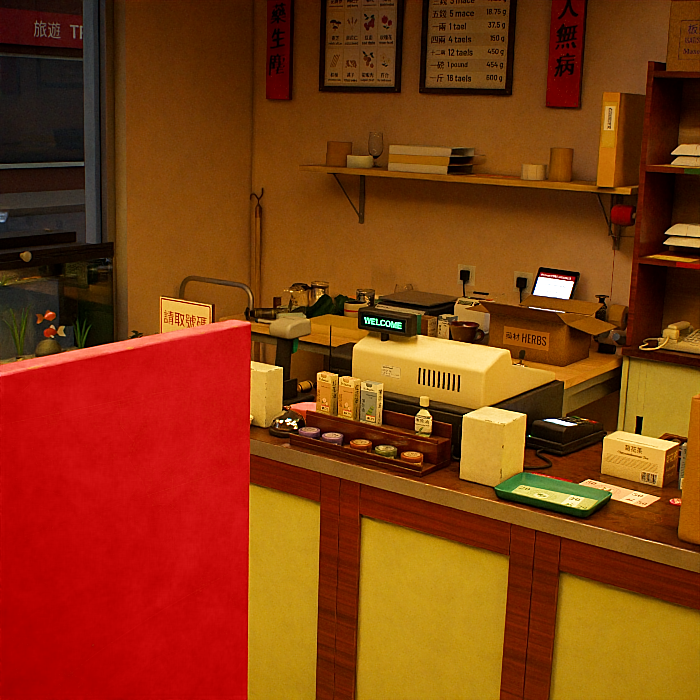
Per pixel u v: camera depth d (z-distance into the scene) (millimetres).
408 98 4407
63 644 571
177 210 4610
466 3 4181
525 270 4218
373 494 2202
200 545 647
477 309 3768
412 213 4481
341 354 2655
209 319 2543
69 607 571
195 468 634
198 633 658
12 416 523
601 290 4047
